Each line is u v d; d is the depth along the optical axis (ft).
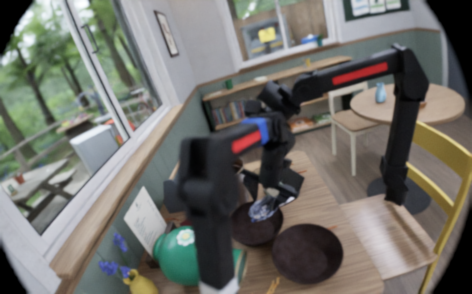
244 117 9.122
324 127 8.957
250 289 1.727
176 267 1.669
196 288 1.869
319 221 2.122
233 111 9.062
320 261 1.749
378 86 3.899
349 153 6.953
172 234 1.846
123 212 2.525
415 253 2.315
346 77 1.587
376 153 6.507
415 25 7.729
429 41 7.259
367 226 2.905
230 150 1.039
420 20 7.302
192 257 1.675
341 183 5.887
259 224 2.319
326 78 1.642
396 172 1.799
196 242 1.132
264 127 1.430
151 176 3.418
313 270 1.701
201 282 1.181
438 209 4.115
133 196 2.813
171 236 1.825
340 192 5.610
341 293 1.474
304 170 2.885
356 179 5.830
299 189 2.457
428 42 7.348
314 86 1.695
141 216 2.134
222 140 0.985
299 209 2.342
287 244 1.935
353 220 3.074
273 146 1.731
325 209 2.230
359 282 1.495
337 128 8.630
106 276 1.966
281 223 2.096
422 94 1.391
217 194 0.969
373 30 8.001
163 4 6.889
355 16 7.777
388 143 1.822
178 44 7.625
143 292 1.733
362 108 4.026
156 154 3.786
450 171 4.822
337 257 1.645
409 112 1.533
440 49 6.792
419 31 7.619
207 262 1.112
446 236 2.026
